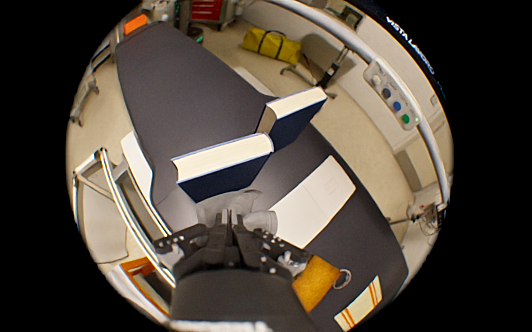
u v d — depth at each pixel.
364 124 2.024
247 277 0.062
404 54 0.969
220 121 0.550
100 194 0.679
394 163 1.936
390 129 1.833
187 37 0.716
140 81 0.548
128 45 0.639
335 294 0.396
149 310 0.236
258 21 2.290
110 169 0.470
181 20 1.321
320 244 0.466
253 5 2.041
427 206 0.587
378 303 0.362
